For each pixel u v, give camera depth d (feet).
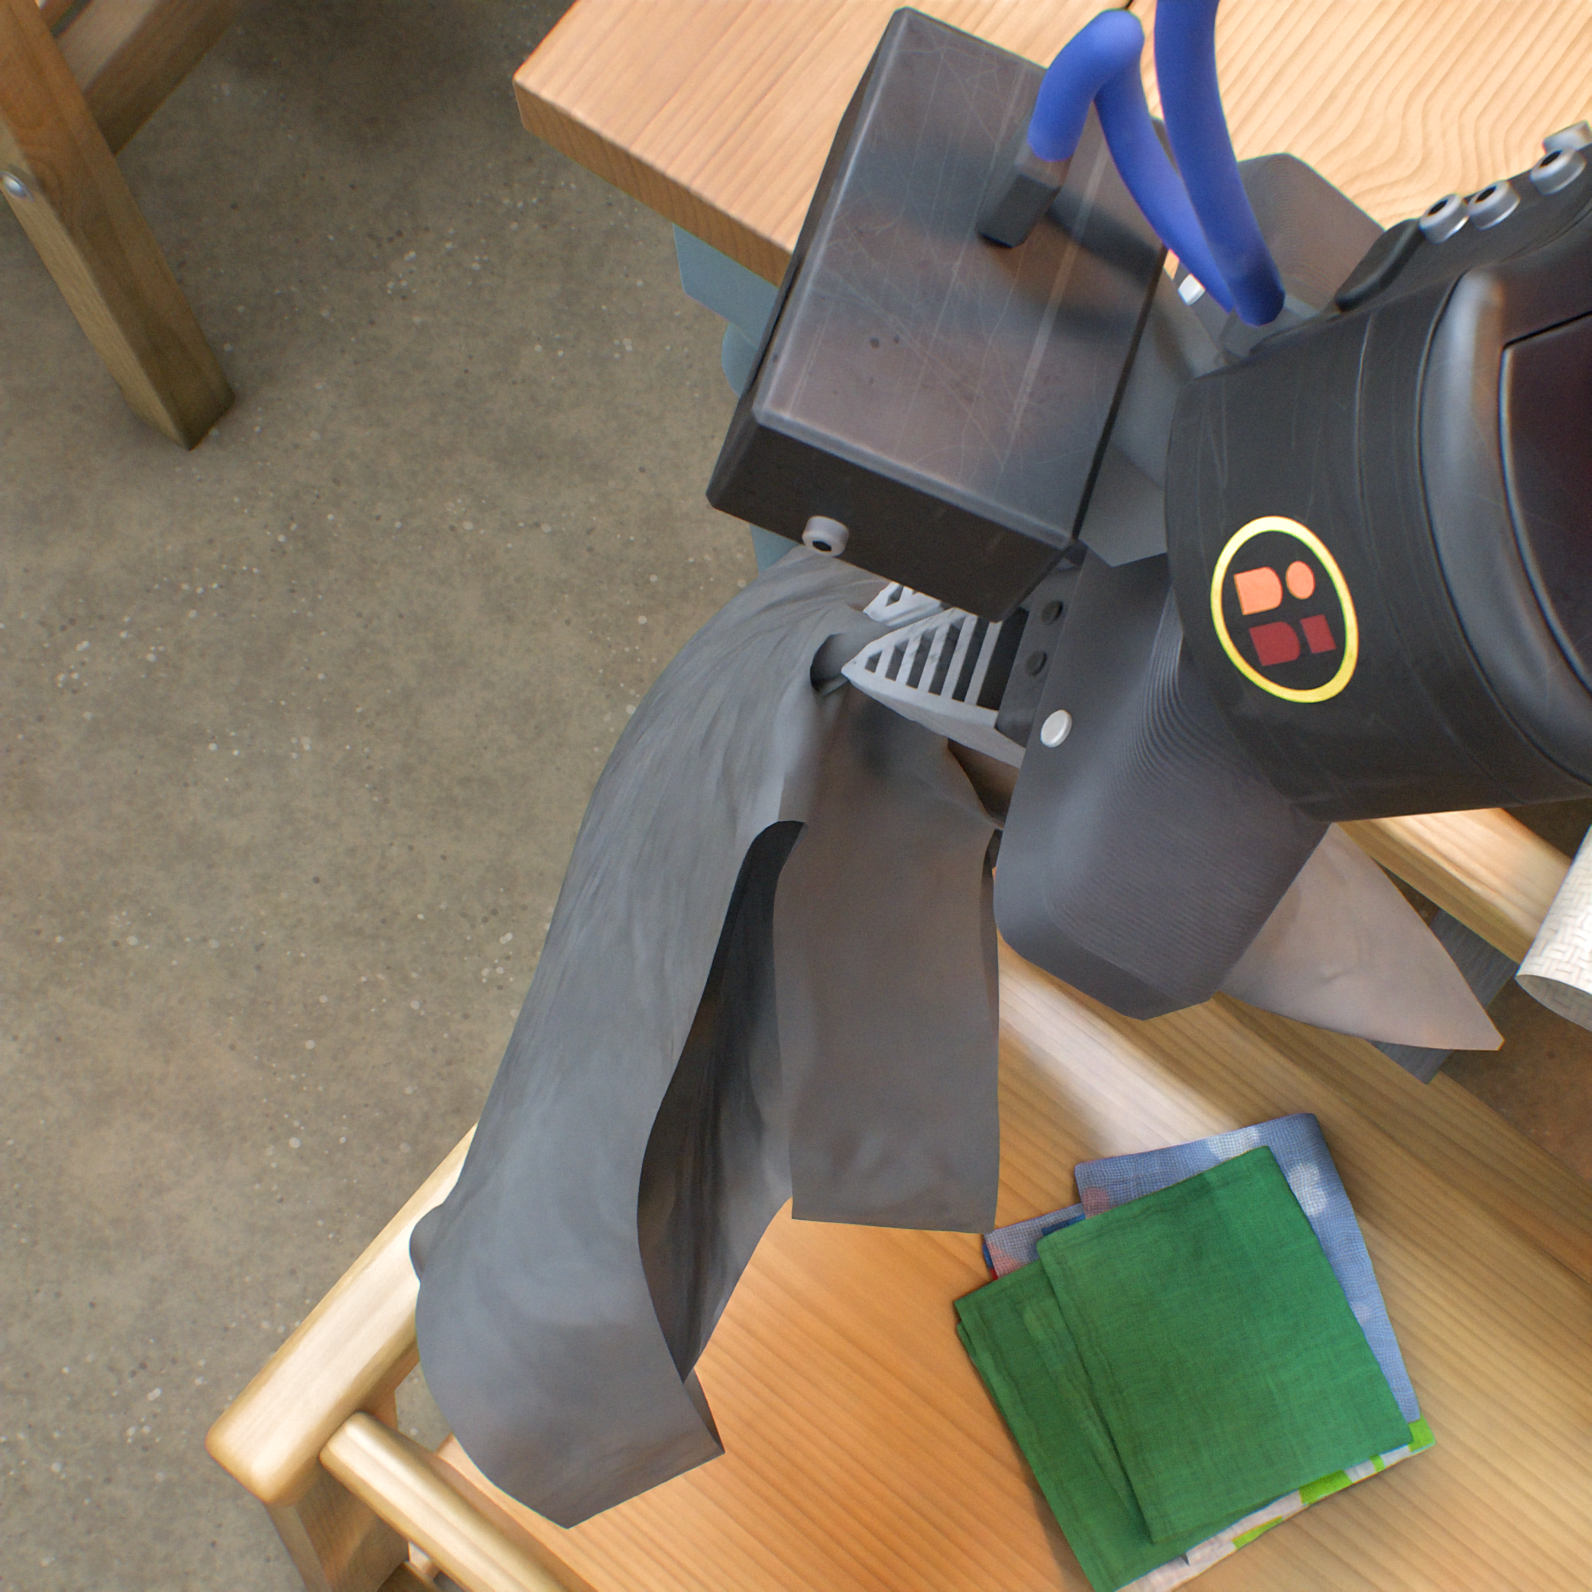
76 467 5.310
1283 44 2.691
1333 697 1.061
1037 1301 3.018
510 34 5.564
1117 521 1.274
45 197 4.444
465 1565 2.307
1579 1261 3.837
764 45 2.707
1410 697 1.032
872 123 1.187
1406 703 1.036
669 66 2.704
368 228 5.444
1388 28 2.692
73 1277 4.850
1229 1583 2.953
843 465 1.159
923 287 1.175
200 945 5.022
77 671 5.186
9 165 4.413
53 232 4.584
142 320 4.890
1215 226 1.082
